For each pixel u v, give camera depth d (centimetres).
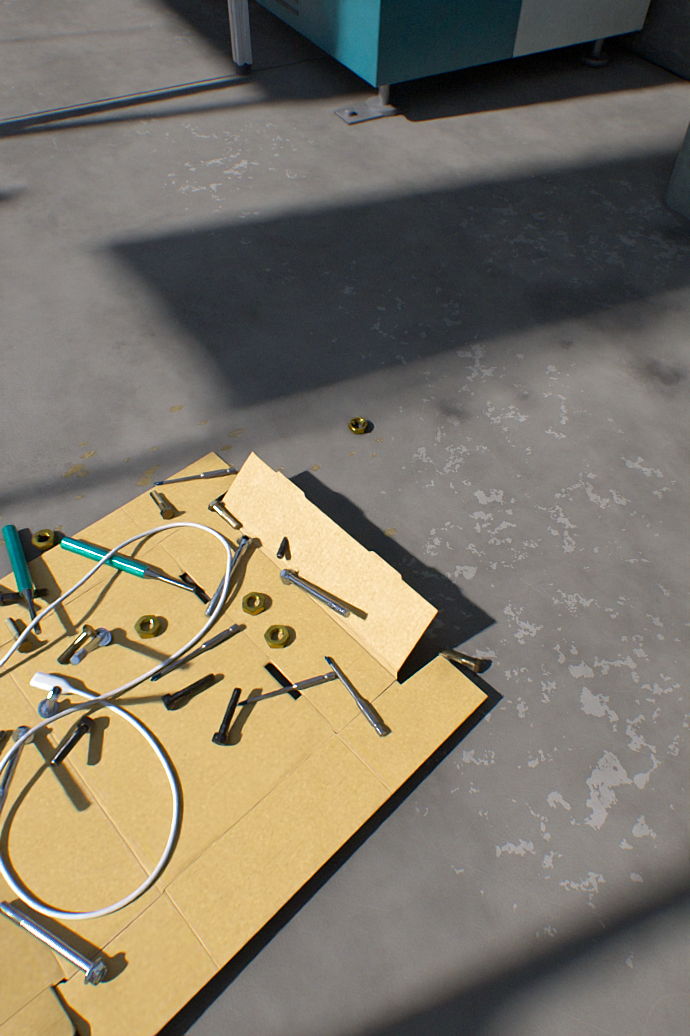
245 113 135.9
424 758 59.3
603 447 85.0
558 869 56.2
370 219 114.3
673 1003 51.1
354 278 104.1
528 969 52.0
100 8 166.8
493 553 74.7
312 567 69.6
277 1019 49.5
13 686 62.8
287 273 104.2
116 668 64.1
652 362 95.1
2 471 78.9
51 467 79.5
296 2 139.8
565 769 61.1
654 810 59.3
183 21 163.8
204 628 66.4
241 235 109.9
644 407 89.6
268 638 65.5
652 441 85.9
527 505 79.0
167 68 147.3
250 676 63.9
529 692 65.3
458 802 59.0
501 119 138.9
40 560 71.5
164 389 88.0
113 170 120.6
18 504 76.1
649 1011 50.7
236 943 50.5
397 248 109.5
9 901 51.7
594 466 83.0
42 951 49.8
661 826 58.5
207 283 101.9
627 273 107.9
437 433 85.3
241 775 58.2
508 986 51.3
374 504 78.1
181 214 112.9
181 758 59.0
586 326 99.4
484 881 55.4
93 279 101.4
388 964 51.8
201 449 82.1
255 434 83.9
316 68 150.4
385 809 58.4
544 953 52.6
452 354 94.4
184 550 72.7
